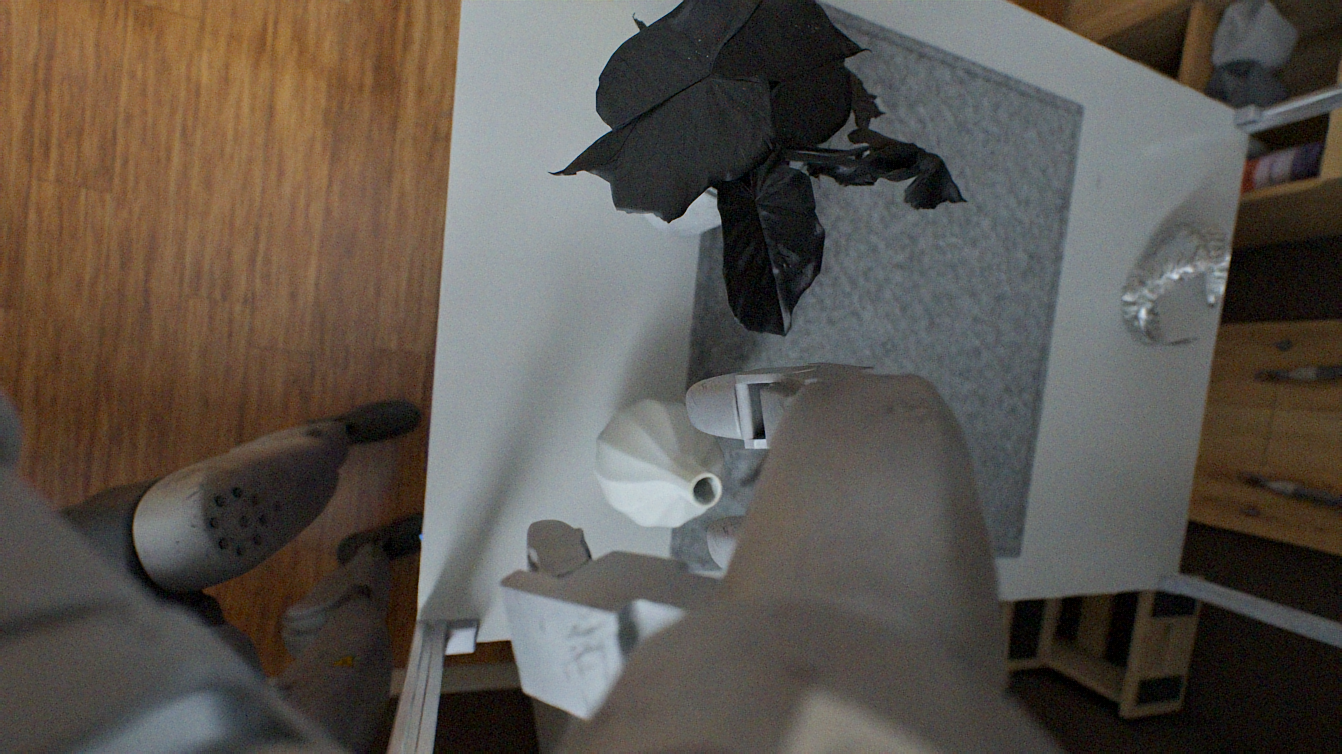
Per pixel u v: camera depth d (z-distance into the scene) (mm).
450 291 370
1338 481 1166
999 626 74
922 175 263
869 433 91
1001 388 555
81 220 875
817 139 254
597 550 424
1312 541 1192
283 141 958
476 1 359
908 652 53
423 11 1014
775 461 96
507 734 978
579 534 138
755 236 236
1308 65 1288
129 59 877
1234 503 1319
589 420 412
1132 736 1238
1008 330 551
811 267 246
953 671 52
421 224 1045
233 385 965
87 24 856
